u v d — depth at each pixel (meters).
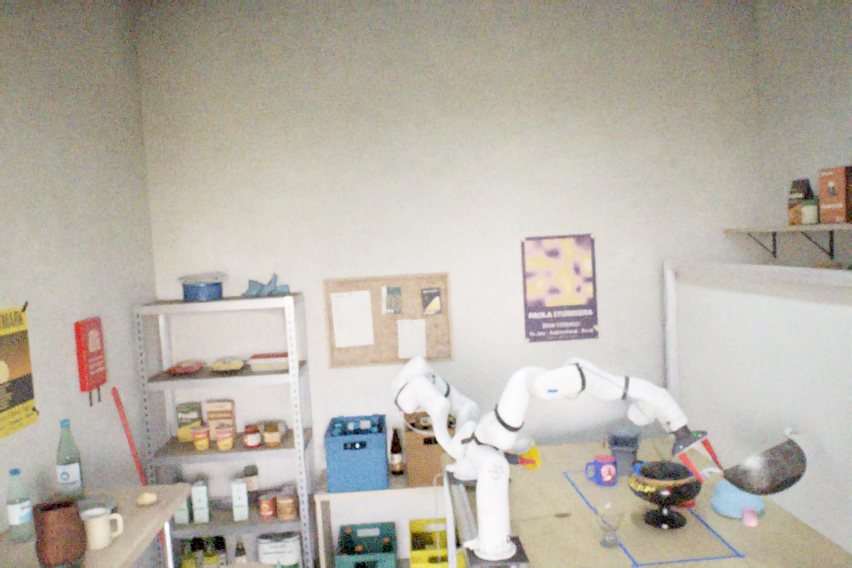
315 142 3.700
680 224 3.813
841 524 2.054
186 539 3.539
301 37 3.660
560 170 3.765
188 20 3.629
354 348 3.773
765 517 2.312
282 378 3.375
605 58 3.734
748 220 3.827
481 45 3.702
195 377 3.424
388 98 3.701
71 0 2.871
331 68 3.677
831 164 3.187
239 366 3.482
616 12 3.720
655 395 2.054
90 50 3.038
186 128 3.666
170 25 3.627
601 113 3.753
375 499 3.844
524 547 2.205
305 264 3.741
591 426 3.868
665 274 3.218
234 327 3.748
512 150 3.747
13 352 2.293
